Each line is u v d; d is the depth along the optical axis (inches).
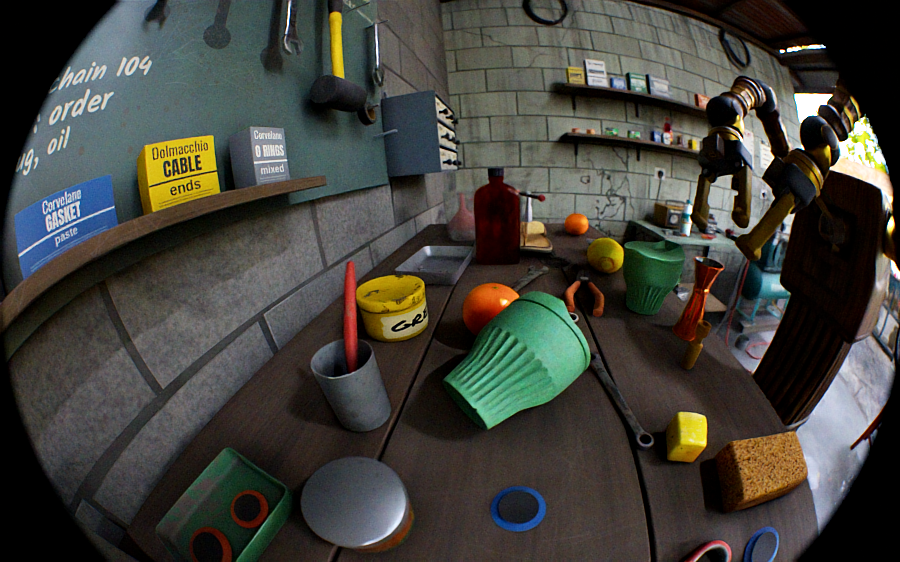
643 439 6.71
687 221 45.22
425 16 34.04
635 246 13.74
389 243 29.74
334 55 12.10
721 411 6.48
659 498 4.58
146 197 4.64
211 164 6.43
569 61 47.20
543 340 7.54
